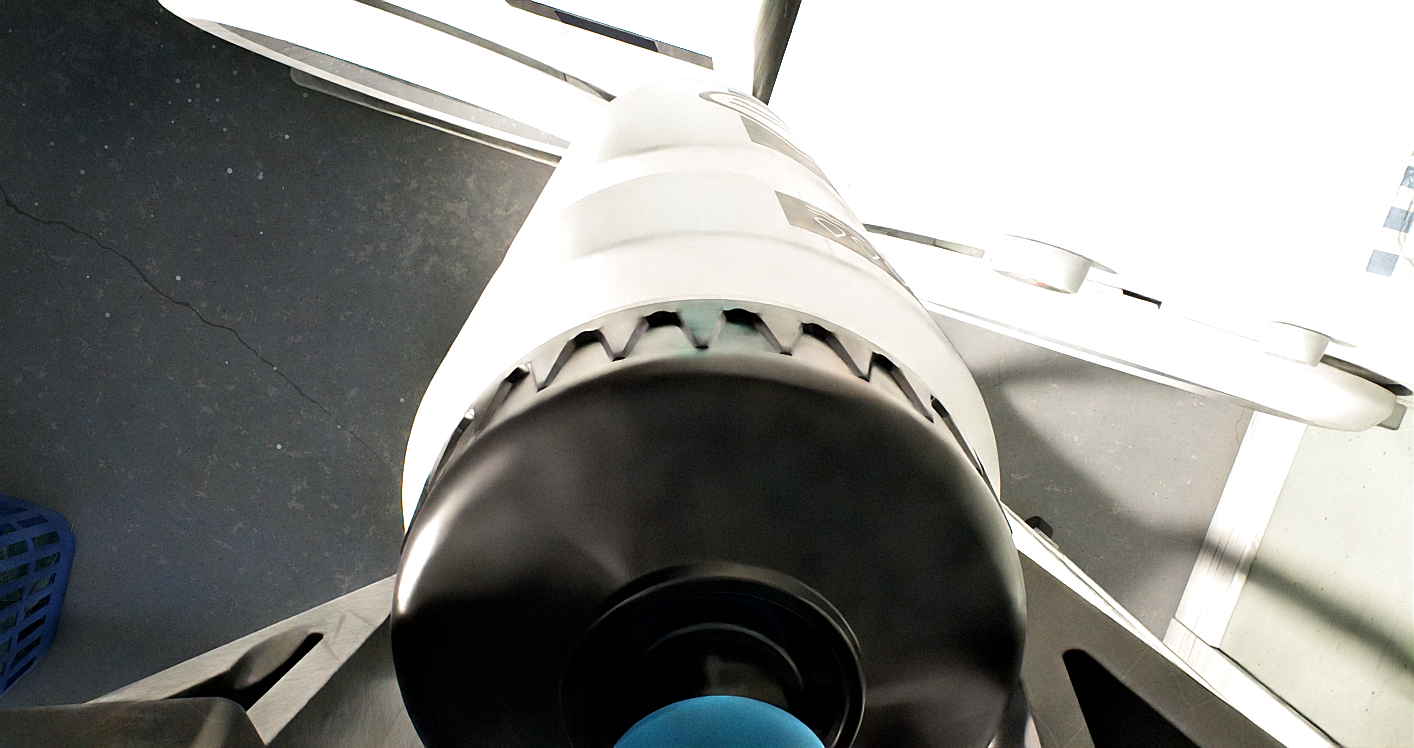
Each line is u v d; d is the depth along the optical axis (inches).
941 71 20.42
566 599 3.62
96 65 60.75
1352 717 44.23
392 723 4.38
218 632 63.62
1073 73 20.27
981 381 59.35
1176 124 20.24
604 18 21.63
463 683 3.83
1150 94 20.22
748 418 3.47
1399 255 20.15
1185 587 59.75
